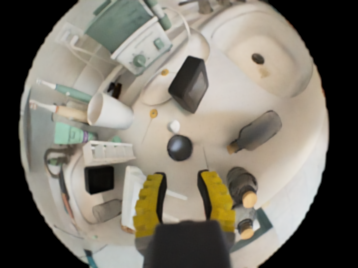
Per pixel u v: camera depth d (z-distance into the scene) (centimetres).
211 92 21.1
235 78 19.5
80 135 26.8
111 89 31.5
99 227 29.9
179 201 20.6
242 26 27.4
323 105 7.9
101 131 32.3
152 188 9.6
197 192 19.6
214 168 19.2
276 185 14.0
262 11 17.7
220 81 20.6
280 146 14.8
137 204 7.6
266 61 30.5
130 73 30.6
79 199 46.4
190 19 25.7
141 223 5.9
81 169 51.0
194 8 26.0
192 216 19.2
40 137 30.0
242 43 34.0
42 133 30.2
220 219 5.8
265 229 18.4
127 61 22.0
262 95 17.1
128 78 30.6
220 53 21.2
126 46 19.1
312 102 11.1
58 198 48.1
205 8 21.9
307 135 11.9
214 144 19.8
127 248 69.1
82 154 40.6
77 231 38.8
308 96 11.8
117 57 20.0
